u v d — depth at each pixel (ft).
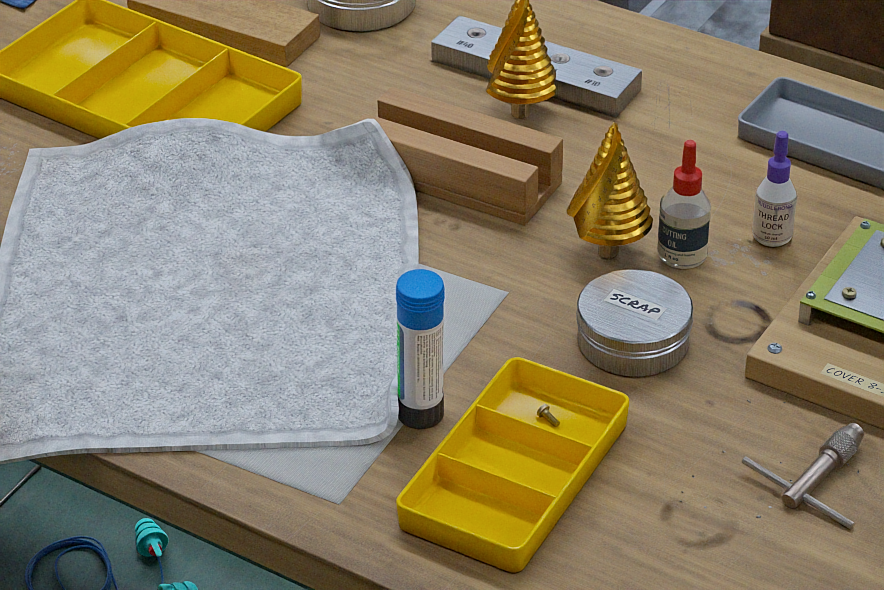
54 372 4.146
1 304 4.304
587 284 4.210
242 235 4.462
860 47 5.271
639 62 4.957
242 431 4.015
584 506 3.879
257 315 4.260
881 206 4.537
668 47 5.003
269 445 3.996
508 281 4.363
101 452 3.995
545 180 4.553
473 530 3.826
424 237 4.475
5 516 6.936
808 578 3.740
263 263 4.391
